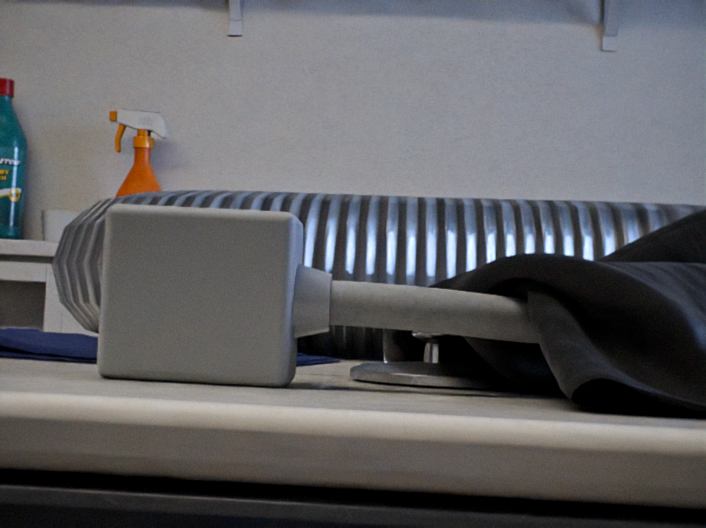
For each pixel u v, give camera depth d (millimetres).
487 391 469
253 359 421
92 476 360
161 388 393
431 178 2098
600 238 701
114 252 424
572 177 2088
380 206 718
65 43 2133
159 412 343
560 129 2092
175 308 423
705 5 2089
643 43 2091
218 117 2117
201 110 2119
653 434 338
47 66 2133
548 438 337
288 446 340
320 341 717
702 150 2080
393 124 2104
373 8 2113
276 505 338
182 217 424
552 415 364
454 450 338
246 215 424
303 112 2111
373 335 710
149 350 423
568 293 430
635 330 421
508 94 2098
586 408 402
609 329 430
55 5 2137
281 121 2112
